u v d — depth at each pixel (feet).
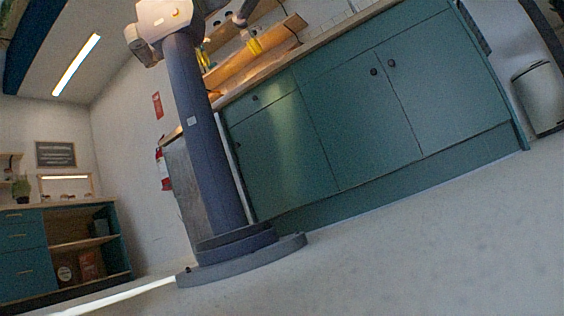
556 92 3.774
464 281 0.775
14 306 5.816
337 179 4.753
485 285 0.682
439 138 4.004
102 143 11.531
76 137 11.255
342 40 4.714
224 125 5.823
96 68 10.308
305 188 5.021
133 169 10.337
